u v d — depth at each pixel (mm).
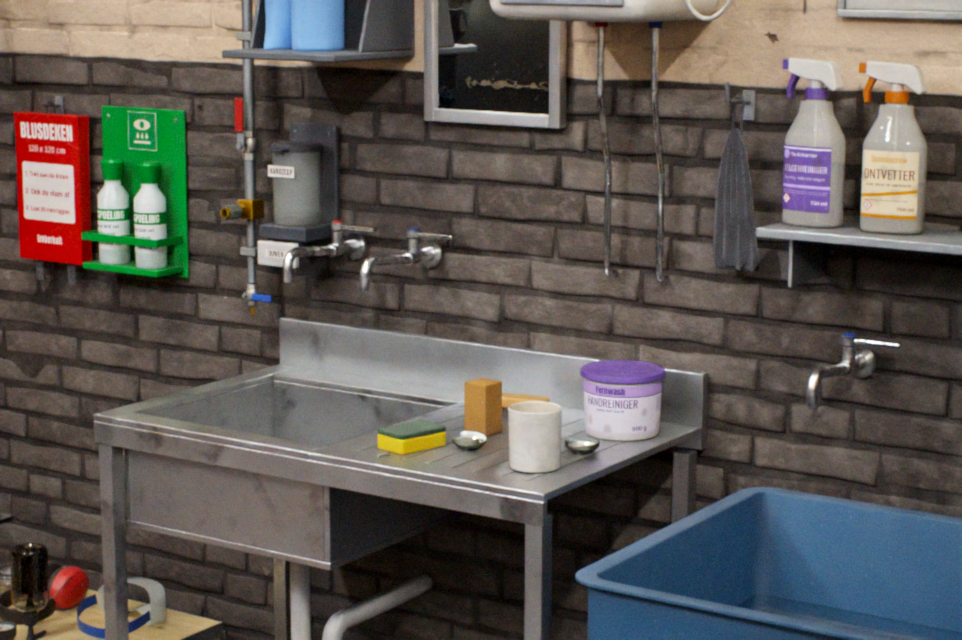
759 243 3217
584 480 2987
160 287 3962
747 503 3172
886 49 3044
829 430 3196
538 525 2903
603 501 3455
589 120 3358
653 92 3203
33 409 4214
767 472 3273
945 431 3085
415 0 3514
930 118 3023
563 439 3213
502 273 3499
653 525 3411
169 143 3875
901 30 3026
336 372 3713
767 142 3180
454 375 3564
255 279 3736
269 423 3709
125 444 3345
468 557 3639
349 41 3595
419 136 3553
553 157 3408
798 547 3189
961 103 2994
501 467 3038
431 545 3680
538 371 3462
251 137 3681
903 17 3002
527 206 3449
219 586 3992
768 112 3170
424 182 3565
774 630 2608
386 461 3071
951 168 3017
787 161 3056
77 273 4084
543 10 3060
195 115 3839
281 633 3843
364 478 3070
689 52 3232
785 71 3144
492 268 3509
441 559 3674
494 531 3598
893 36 3035
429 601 3701
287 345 3769
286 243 3604
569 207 3404
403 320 3637
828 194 3021
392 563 3736
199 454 3255
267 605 3934
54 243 4043
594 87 3341
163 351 3982
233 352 3880
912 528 3075
